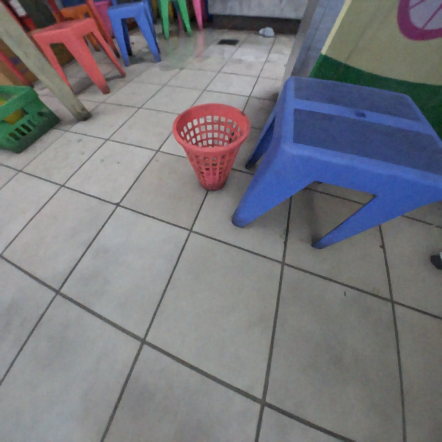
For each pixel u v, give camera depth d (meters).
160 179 0.463
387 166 0.135
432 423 0.211
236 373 0.256
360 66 0.257
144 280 0.330
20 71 0.840
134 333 0.287
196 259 0.348
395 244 0.349
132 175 0.475
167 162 0.496
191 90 0.729
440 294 0.296
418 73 0.232
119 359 0.268
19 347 0.277
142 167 0.490
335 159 0.144
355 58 0.250
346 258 0.338
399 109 0.181
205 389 0.247
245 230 0.377
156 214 0.406
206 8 1.355
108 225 0.395
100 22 0.837
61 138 0.588
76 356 0.271
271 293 0.311
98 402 0.241
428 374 0.240
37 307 0.310
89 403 0.241
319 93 0.200
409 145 0.149
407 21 0.188
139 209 0.415
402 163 0.137
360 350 0.262
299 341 0.273
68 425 0.228
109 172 0.485
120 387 0.250
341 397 0.235
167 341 0.279
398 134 0.157
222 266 0.339
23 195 0.456
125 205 0.423
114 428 0.227
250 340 0.276
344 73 0.274
